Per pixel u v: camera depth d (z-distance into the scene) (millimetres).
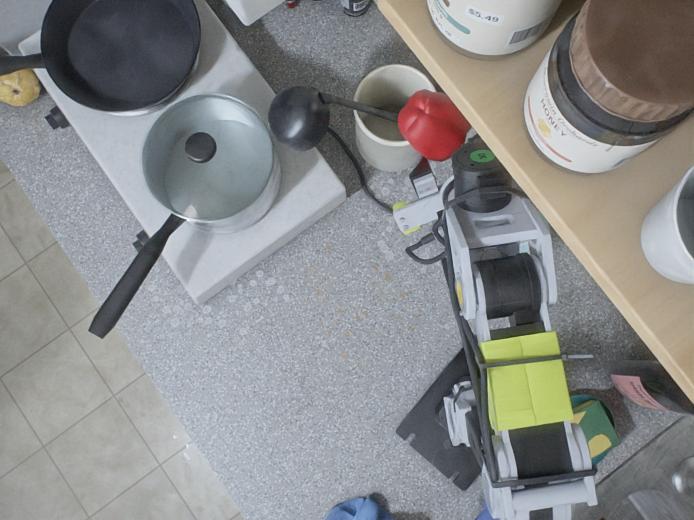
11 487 1836
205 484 1834
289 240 998
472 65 401
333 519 928
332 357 987
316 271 1007
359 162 1033
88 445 1852
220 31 987
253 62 1059
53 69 931
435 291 1001
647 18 292
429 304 998
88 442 1853
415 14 406
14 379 1881
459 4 351
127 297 809
